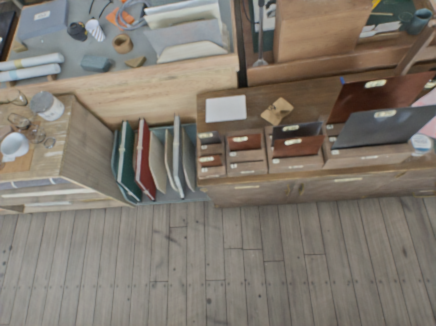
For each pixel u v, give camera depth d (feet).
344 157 3.560
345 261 5.698
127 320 6.052
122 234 6.787
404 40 4.535
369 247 5.711
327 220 6.047
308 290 5.633
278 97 4.541
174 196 6.535
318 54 4.252
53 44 5.343
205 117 4.657
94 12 5.467
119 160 5.146
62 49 5.244
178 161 4.910
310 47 4.107
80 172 4.836
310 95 4.447
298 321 5.472
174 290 6.100
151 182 6.016
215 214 6.549
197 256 6.274
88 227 7.033
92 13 5.467
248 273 5.950
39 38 5.486
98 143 5.500
